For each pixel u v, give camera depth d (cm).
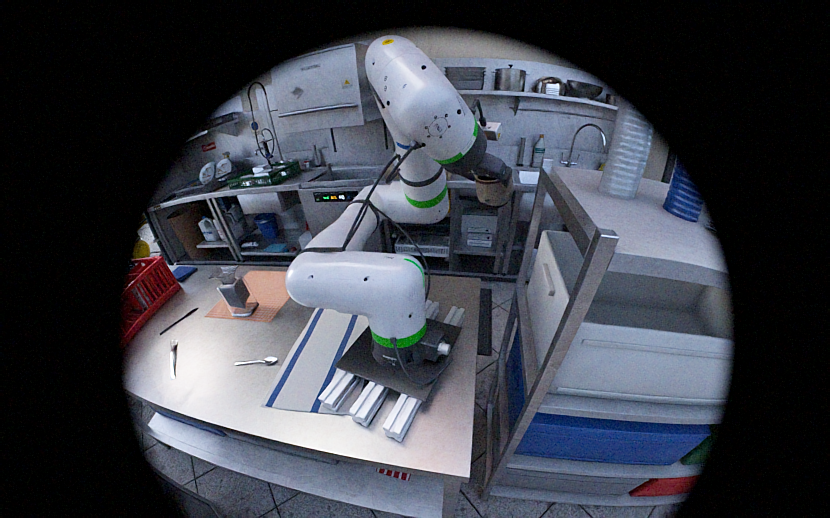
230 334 82.4
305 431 58.8
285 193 232.3
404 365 63.4
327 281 51.8
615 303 82.5
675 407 56.2
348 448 55.9
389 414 56.6
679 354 46.0
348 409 62.2
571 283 82.5
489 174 53.2
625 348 47.2
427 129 36.6
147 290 94.3
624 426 69.4
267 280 104.0
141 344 80.7
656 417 55.5
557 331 45.5
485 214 247.7
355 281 50.8
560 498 109.3
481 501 122.9
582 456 82.0
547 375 51.5
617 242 31.5
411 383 61.2
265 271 109.2
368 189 79.6
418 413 61.3
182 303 96.6
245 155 265.1
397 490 108.3
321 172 239.3
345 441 57.0
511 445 75.7
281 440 57.2
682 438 66.6
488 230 246.1
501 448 90.0
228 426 59.5
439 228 238.1
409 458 54.1
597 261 33.8
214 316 89.3
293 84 152.5
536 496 110.8
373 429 58.8
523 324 78.1
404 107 34.1
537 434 75.1
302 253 56.3
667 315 77.8
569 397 60.3
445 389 65.6
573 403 59.2
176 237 295.2
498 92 175.1
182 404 63.7
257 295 96.9
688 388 52.0
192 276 111.4
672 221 40.7
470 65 187.0
